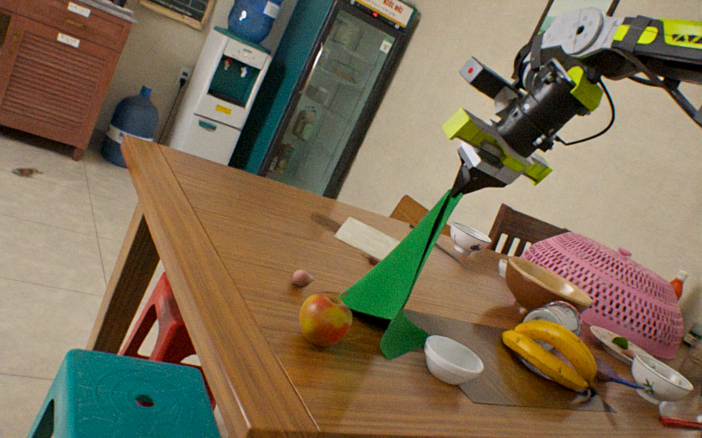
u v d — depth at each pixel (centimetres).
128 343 140.0
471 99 304.8
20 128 292.1
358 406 57.9
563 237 158.3
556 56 66.7
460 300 110.0
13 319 165.4
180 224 82.8
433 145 321.0
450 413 65.0
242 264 79.3
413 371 71.3
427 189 316.3
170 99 369.4
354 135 370.9
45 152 306.5
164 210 85.1
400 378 68.0
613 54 59.5
